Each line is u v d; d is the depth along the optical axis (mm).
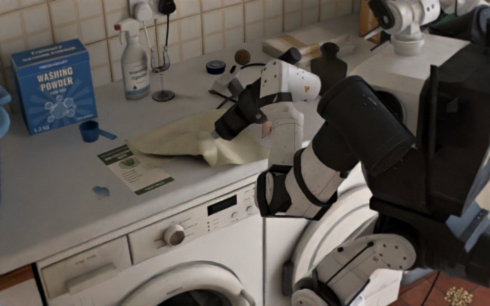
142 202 1473
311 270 1676
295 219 1832
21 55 1668
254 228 1752
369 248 1419
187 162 1601
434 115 1106
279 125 1362
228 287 1732
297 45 2058
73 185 1530
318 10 2289
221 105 1814
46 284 1439
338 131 1093
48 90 1680
